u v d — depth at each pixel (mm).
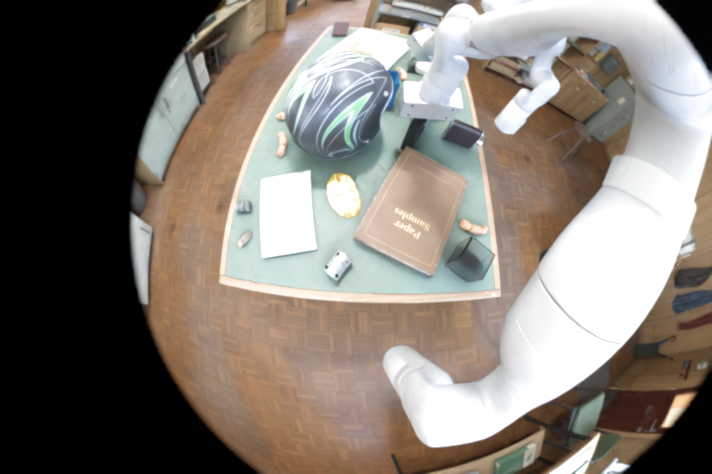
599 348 85
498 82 2465
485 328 1356
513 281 1552
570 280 101
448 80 355
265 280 393
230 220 387
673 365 1127
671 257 74
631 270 80
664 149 85
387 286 507
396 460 734
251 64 1245
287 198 465
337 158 550
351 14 2058
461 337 1279
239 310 815
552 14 96
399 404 991
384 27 1722
